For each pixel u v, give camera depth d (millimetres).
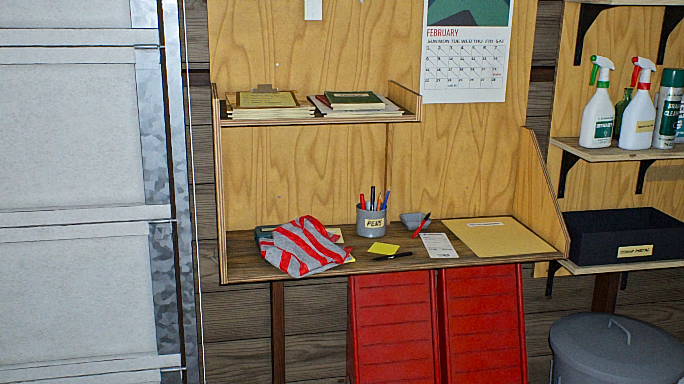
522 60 2044
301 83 1925
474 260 1833
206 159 2042
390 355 2124
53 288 1957
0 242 1853
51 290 1957
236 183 1977
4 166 1823
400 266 1791
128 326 2042
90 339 2030
